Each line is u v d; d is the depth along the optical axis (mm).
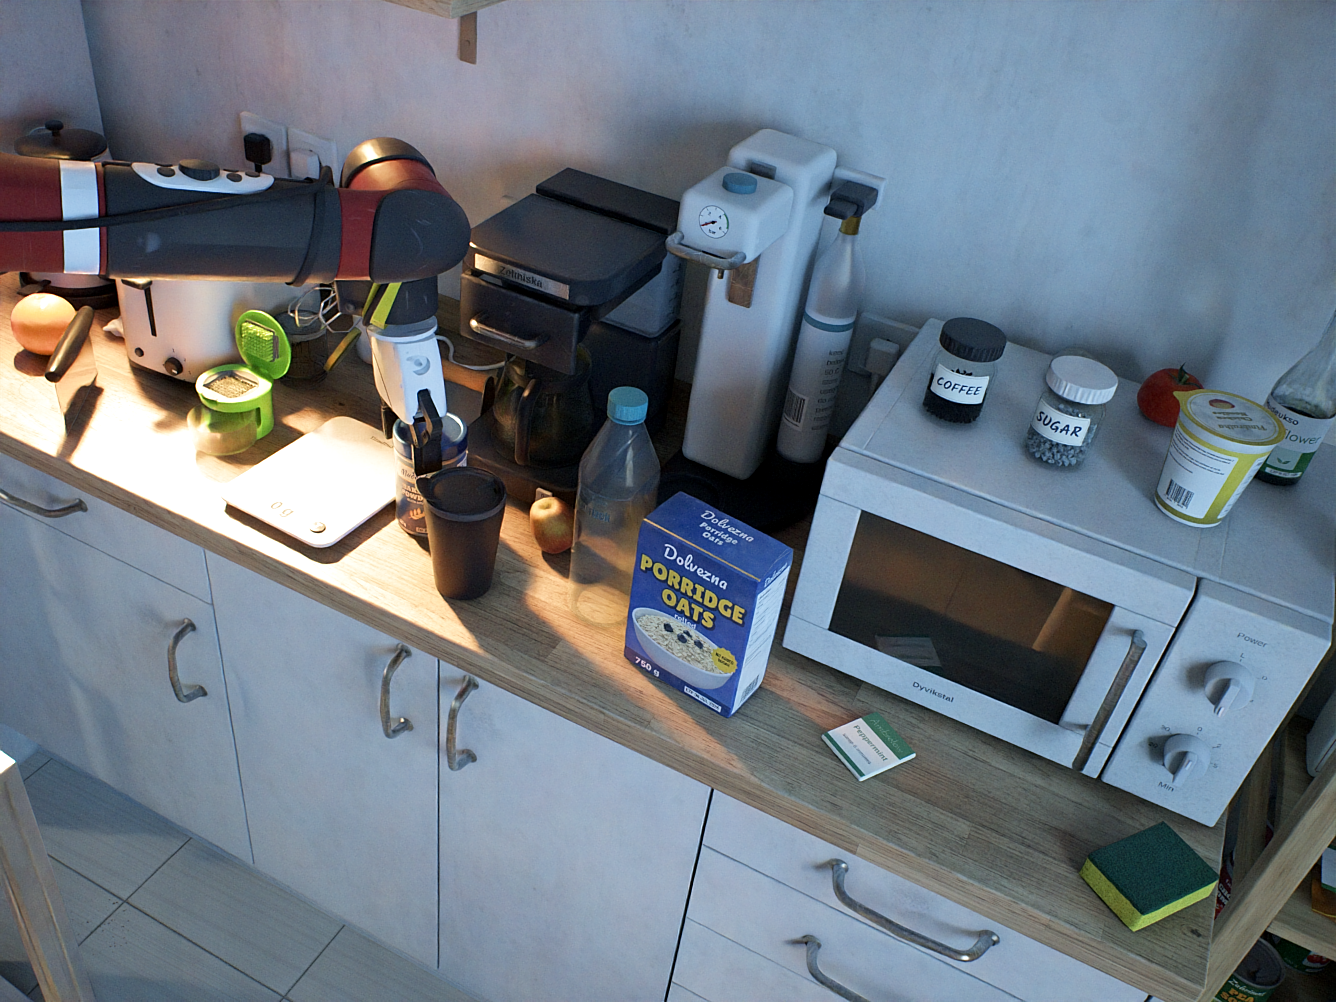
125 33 1788
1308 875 1253
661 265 1395
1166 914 1062
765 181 1235
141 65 1806
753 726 1200
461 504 1232
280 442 1496
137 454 1444
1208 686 1038
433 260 1057
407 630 1277
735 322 1374
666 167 1485
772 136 1308
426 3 1289
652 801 1300
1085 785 1187
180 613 1556
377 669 1413
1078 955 1064
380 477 1432
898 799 1146
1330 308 1219
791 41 1332
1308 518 1133
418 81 1590
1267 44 1126
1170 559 1055
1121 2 1163
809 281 1393
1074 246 1305
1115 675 1102
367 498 1397
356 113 1665
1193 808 1139
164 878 1983
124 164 934
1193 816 1144
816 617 1234
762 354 1379
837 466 1124
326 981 1871
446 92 1578
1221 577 1042
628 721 1188
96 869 1983
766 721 1208
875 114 1331
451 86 1570
